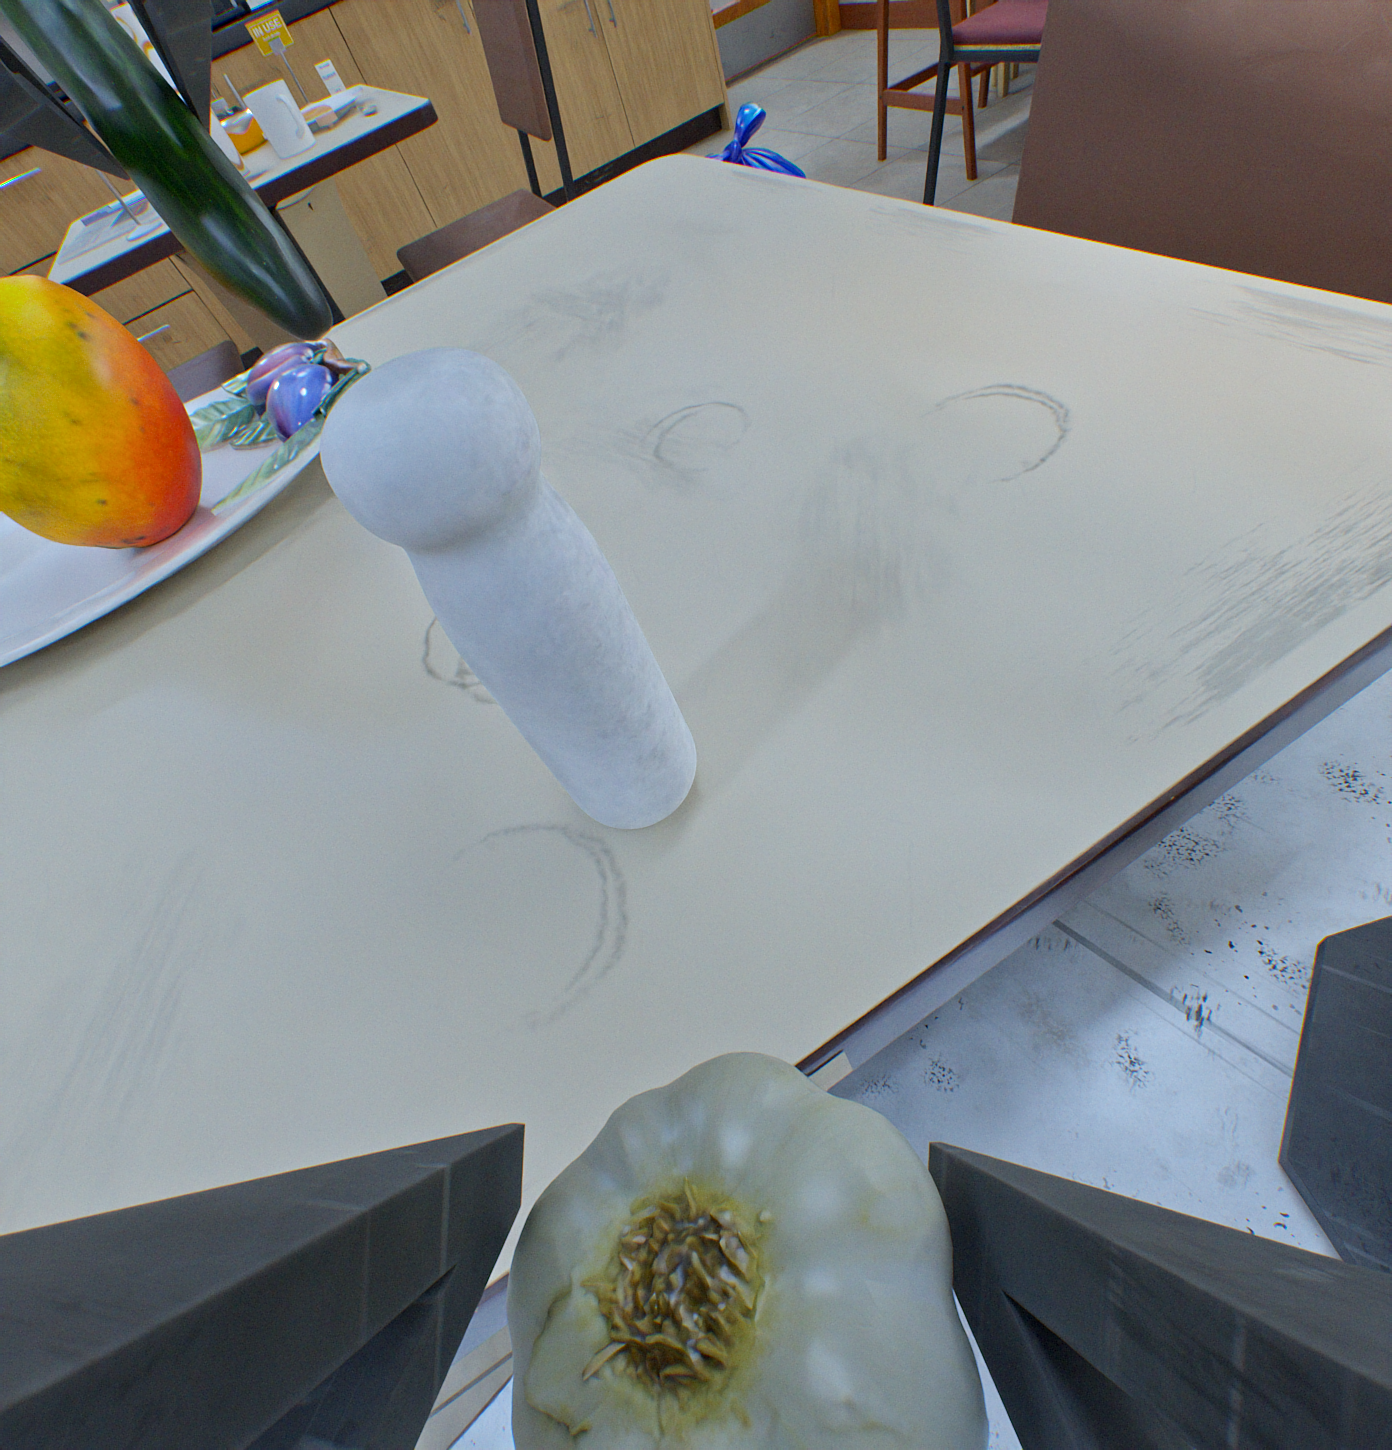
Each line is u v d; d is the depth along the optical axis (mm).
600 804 221
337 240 2420
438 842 265
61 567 484
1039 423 313
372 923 252
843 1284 65
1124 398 308
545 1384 67
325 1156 207
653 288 517
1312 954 283
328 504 453
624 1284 69
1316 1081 253
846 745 242
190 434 442
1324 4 458
